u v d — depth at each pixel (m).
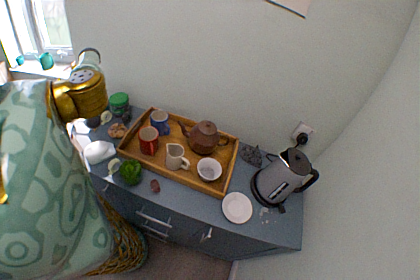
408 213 0.141
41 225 0.134
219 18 0.462
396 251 0.137
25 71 1.016
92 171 0.652
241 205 0.611
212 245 0.905
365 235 0.270
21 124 0.144
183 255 1.217
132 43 0.647
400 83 0.205
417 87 0.133
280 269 0.623
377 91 0.324
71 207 0.185
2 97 0.200
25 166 0.130
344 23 0.271
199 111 0.803
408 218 0.136
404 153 0.196
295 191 0.591
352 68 0.352
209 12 0.458
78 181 0.217
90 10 0.561
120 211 1.107
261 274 0.754
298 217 0.587
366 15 0.201
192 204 0.608
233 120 0.763
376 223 0.245
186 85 0.722
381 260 0.172
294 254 0.585
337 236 0.390
